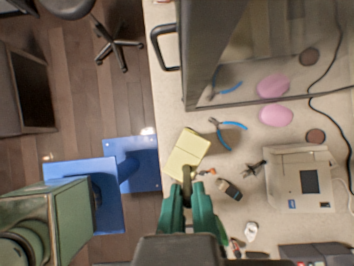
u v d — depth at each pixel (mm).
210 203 108
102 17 1261
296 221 430
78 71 1289
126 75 1256
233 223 444
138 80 1248
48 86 1314
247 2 61
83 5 702
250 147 435
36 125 1332
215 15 65
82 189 523
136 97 1253
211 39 83
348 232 420
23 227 403
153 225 1266
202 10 62
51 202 407
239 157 438
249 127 434
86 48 1278
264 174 434
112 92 1269
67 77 1298
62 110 1309
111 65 1264
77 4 696
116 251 1298
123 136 1270
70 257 451
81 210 508
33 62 1319
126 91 1259
